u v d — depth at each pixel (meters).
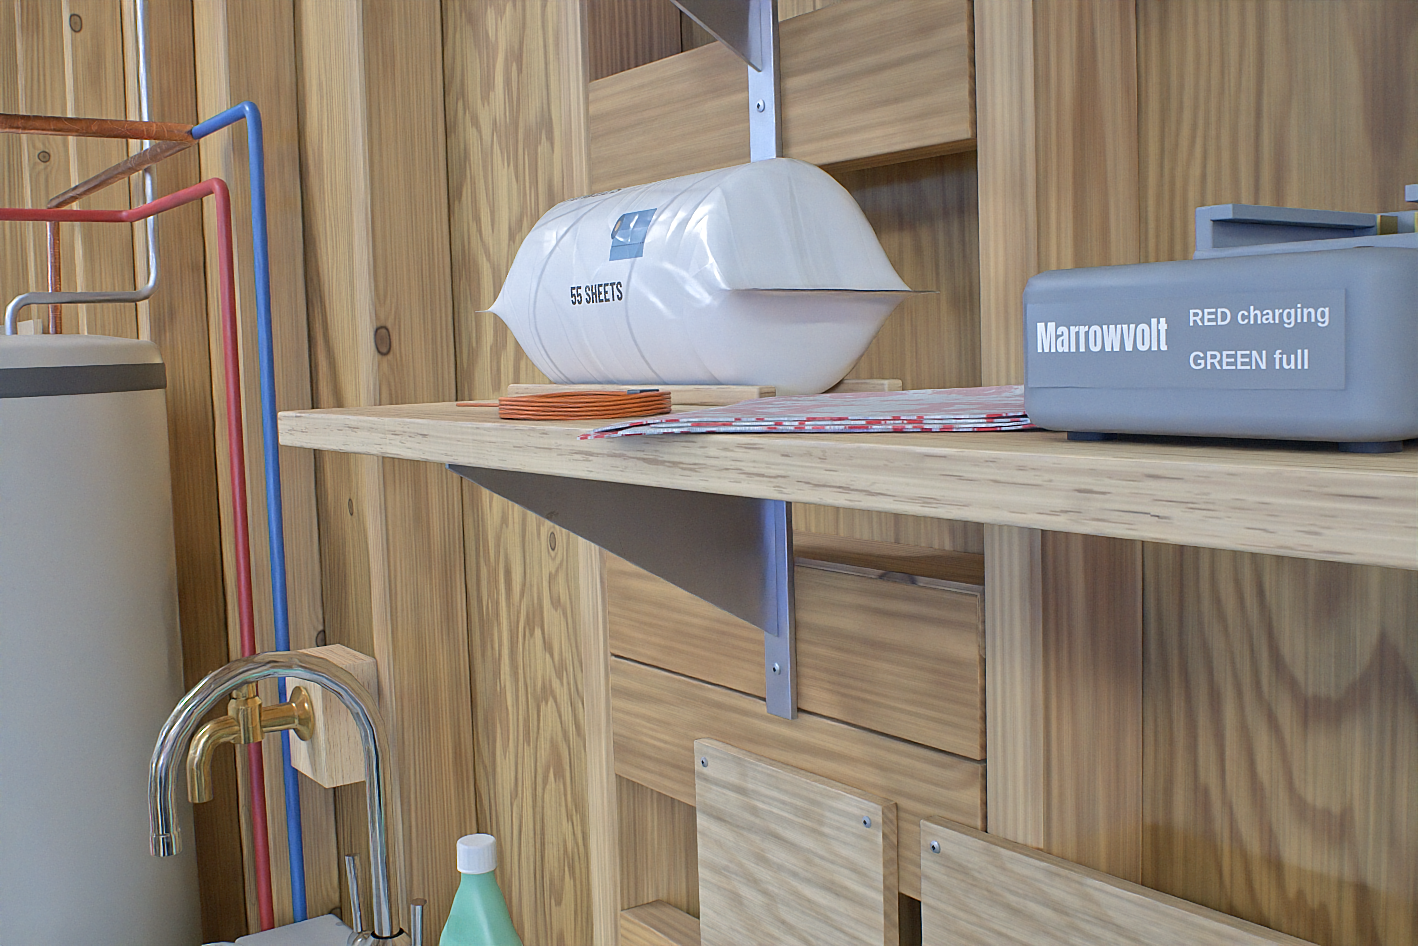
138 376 1.543
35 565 1.414
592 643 1.048
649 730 0.994
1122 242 0.725
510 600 1.340
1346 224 0.430
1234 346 0.324
